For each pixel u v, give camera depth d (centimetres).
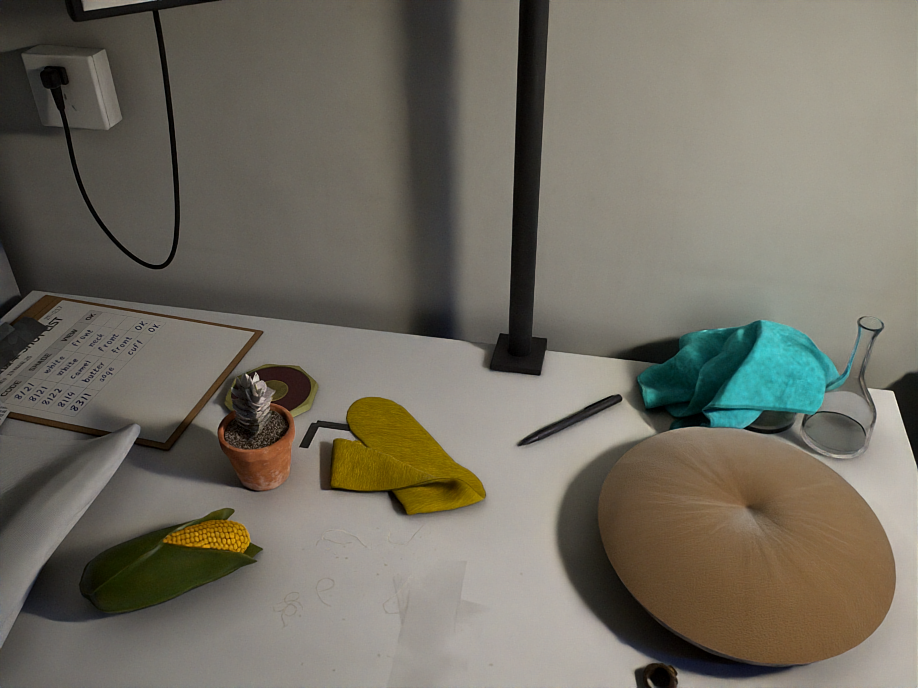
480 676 69.8
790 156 90.0
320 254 109.3
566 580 77.5
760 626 67.9
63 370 102.2
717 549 73.0
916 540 81.0
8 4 98.2
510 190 98.8
